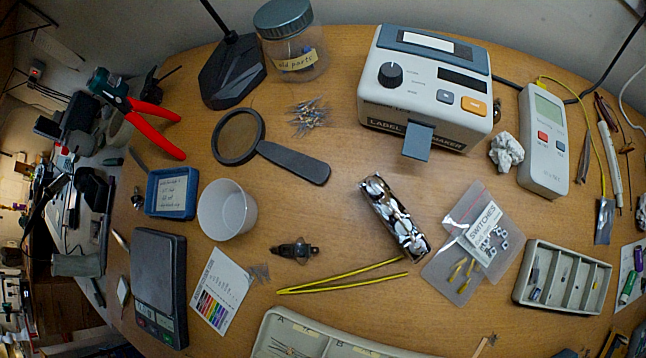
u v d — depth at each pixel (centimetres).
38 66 26.4
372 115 17.3
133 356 70.4
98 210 29.9
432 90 13.7
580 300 9.5
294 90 23.4
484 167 16.7
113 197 31.4
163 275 19.2
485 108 12.2
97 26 23.1
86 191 31.7
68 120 35.3
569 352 7.6
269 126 23.0
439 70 13.9
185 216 21.1
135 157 27.4
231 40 23.6
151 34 29.0
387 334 15.5
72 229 34.3
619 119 10.8
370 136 20.1
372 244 17.8
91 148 38.2
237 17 26.8
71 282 80.0
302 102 22.1
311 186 20.3
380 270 17.1
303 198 20.2
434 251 16.4
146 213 22.8
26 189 67.7
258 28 16.3
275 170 21.5
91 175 31.6
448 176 17.5
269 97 24.0
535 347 10.5
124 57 35.1
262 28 16.0
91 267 26.5
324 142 21.0
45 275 63.8
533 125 13.9
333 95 22.0
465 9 17.8
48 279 63.3
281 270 19.1
